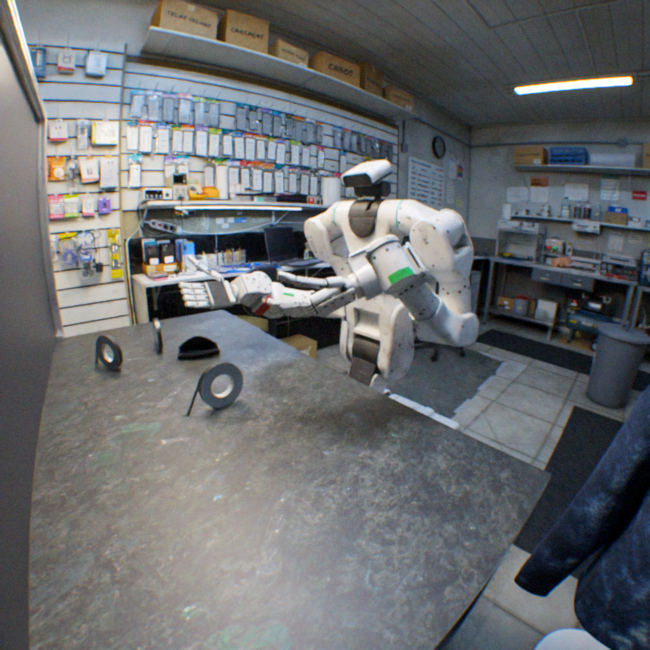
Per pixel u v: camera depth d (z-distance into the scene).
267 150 2.176
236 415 0.653
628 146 2.528
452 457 0.527
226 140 1.945
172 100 1.644
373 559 0.339
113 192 1.563
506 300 3.852
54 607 0.220
